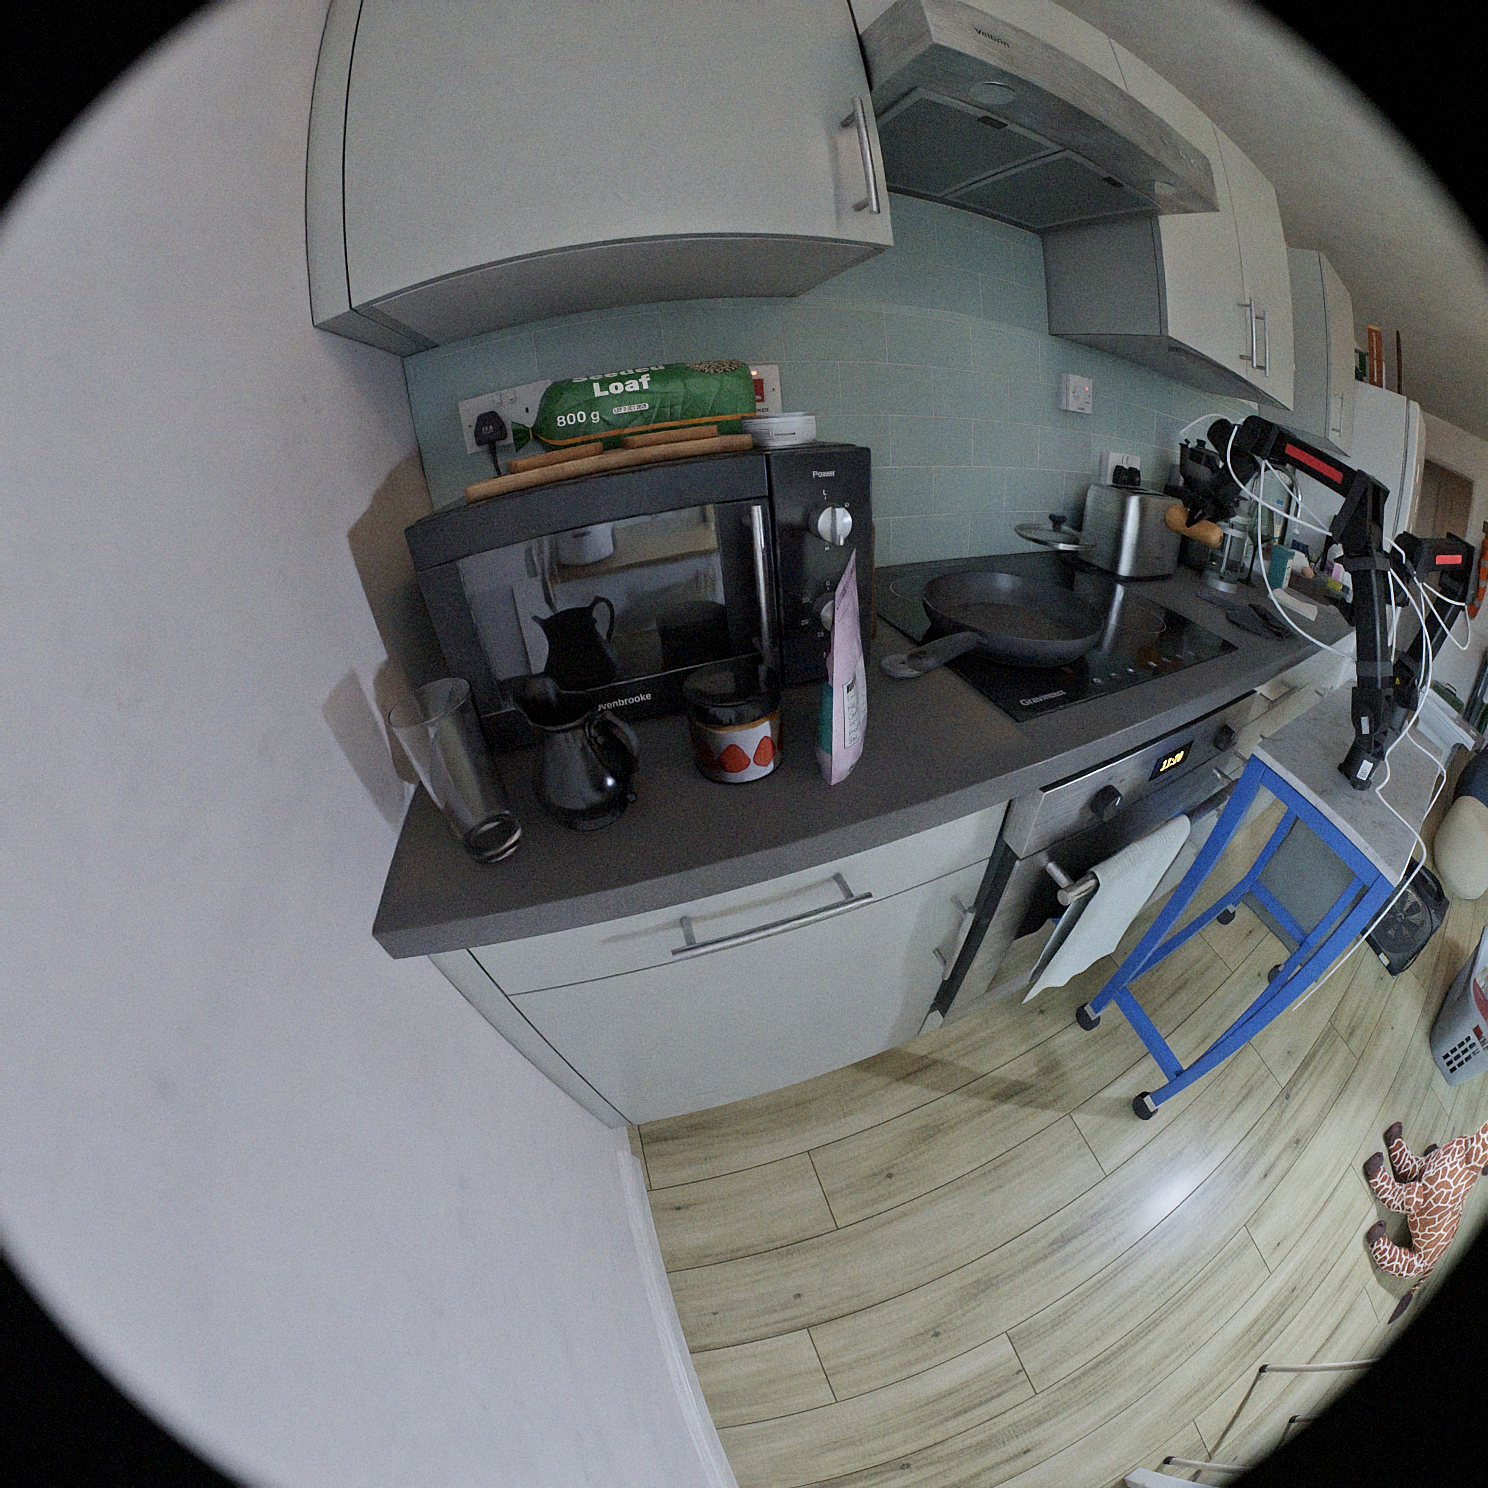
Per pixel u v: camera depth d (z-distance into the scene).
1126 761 0.501
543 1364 0.209
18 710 0.064
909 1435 0.259
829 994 0.659
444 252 0.306
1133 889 0.575
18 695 0.064
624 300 0.582
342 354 0.373
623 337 0.639
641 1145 0.882
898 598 0.806
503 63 0.173
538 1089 0.570
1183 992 0.921
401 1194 0.224
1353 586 0.342
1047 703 0.515
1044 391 0.827
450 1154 0.312
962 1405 0.293
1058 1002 1.021
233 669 0.237
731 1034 0.653
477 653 0.466
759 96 0.264
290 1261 0.099
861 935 0.589
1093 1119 0.750
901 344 0.732
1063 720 0.496
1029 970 0.782
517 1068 0.535
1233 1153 0.520
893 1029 0.827
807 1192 0.770
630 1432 0.200
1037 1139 0.758
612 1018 0.555
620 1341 0.353
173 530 0.172
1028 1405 0.243
